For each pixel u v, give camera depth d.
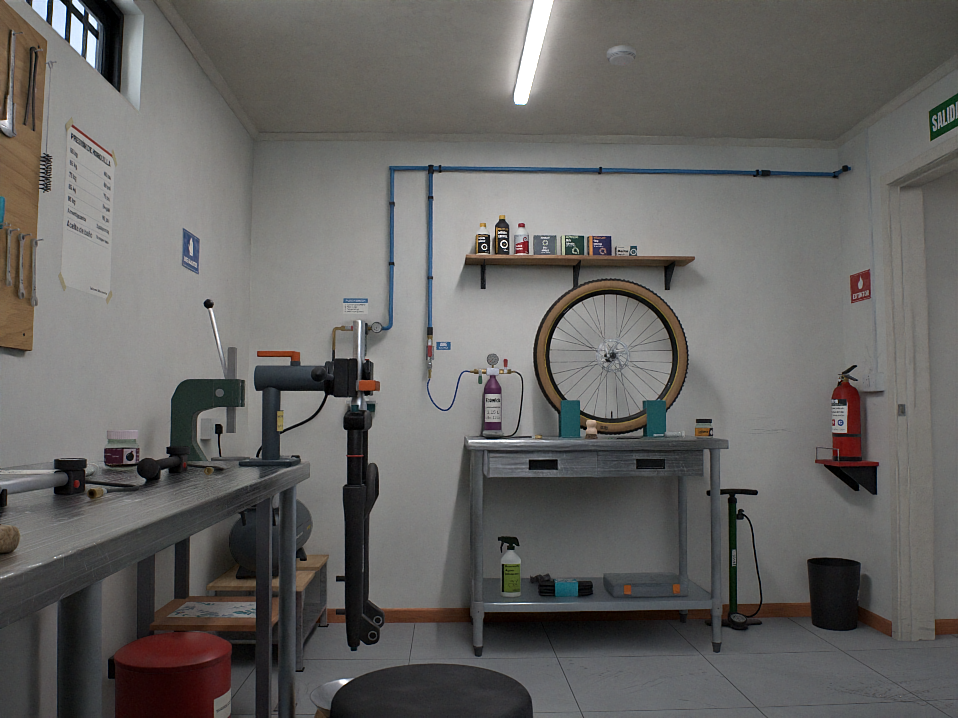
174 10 2.726
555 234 4.031
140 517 0.937
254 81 3.361
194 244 3.070
